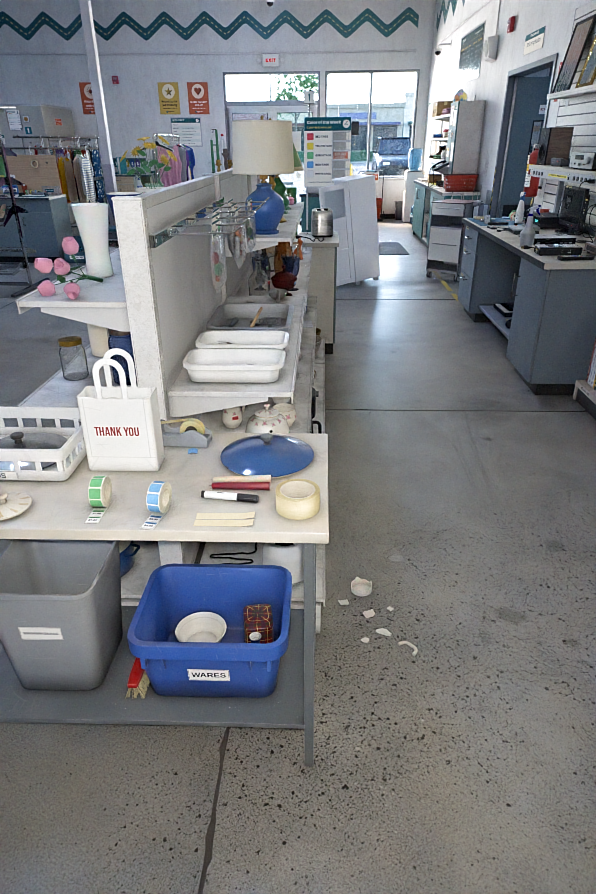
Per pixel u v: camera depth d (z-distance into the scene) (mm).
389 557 2503
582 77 4787
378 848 1485
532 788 1618
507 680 1934
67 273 1696
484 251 5431
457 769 1665
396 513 2798
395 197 13268
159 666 1617
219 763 1685
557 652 2038
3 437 1732
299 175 13207
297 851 1479
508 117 7155
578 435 3523
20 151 11794
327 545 2580
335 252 4567
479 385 4257
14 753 1723
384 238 10739
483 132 8057
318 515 1363
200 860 1464
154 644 1563
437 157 9951
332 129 7844
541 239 4260
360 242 7059
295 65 12288
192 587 1871
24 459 1481
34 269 8287
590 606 2237
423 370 4547
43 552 1822
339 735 1759
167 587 1864
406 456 3305
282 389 1753
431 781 1634
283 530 1311
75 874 1443
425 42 12041
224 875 1435
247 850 1483
